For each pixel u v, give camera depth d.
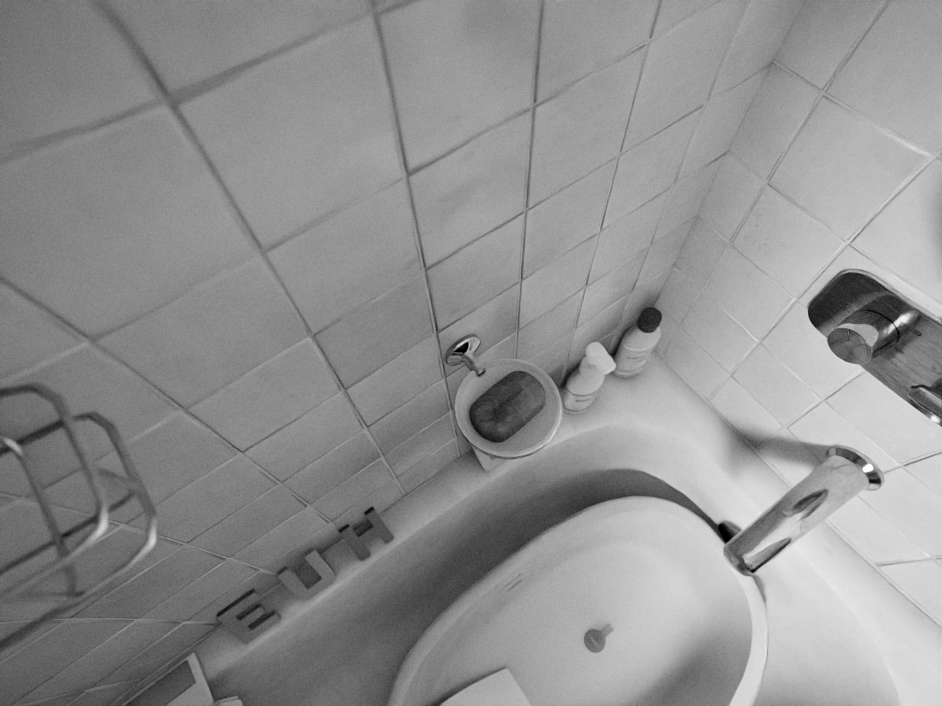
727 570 1.013
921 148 0.539
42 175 0.269
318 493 0.736
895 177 0.562
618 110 0.493
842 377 0.743
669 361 1.064
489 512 1.115
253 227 0.355
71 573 0.332
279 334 0.447
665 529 1.098
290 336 0.457
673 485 1.103
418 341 0.589
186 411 0.455
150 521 0.341
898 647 0.868
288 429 0.567
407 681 0.946
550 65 0.403
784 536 0.755
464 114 0.389
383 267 0.461
